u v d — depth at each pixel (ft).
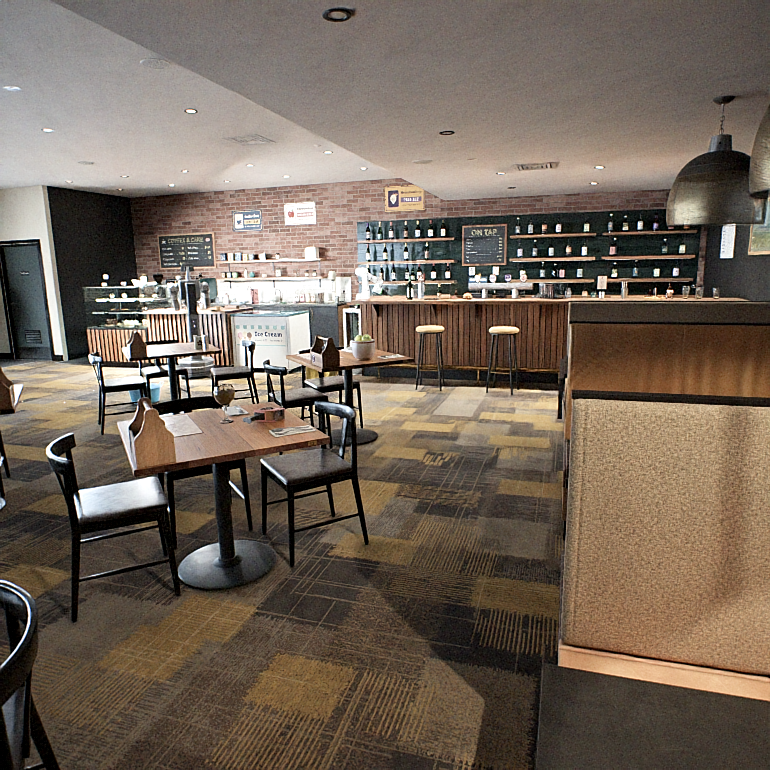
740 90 11.907
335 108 12.876
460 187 26.447
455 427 17.839
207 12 7.874
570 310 17.222
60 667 7.259
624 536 4.889
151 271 38.192
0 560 10.033
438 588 8.939
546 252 30.458
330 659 7.352
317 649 7.552
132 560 9.981
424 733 6.136
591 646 5.214
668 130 15.543
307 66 10.132
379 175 31.037
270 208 34.759
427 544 10.370
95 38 11.890
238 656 7.438
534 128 15.140
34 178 28.976
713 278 26.464
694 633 4.880
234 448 8.245
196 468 10.320
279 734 6.159
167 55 9.419
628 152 18.622
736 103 12.901
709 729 3.089
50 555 10.195
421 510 11.825
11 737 4.255
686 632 4.899
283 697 6.703
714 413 4.527
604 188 27.612
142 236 37.874
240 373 19.582
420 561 9.775
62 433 18.045
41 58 12.883
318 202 33.758
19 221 32.109
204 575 9.294
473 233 31.334
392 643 7.645
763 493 4.496
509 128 15.099
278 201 34.503
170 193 36.131
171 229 37.108
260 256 34.915
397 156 18.690
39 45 12.139
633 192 28.672
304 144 22.838
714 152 12.377
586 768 2.873
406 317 25.400
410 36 8.892
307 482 9.601
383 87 11.431
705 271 28.056
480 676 6.984
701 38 9.090
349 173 30.163
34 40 11.865
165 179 30.592
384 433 17.358
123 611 8.469
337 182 33.189
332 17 8.131
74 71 13.806
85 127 19.185
